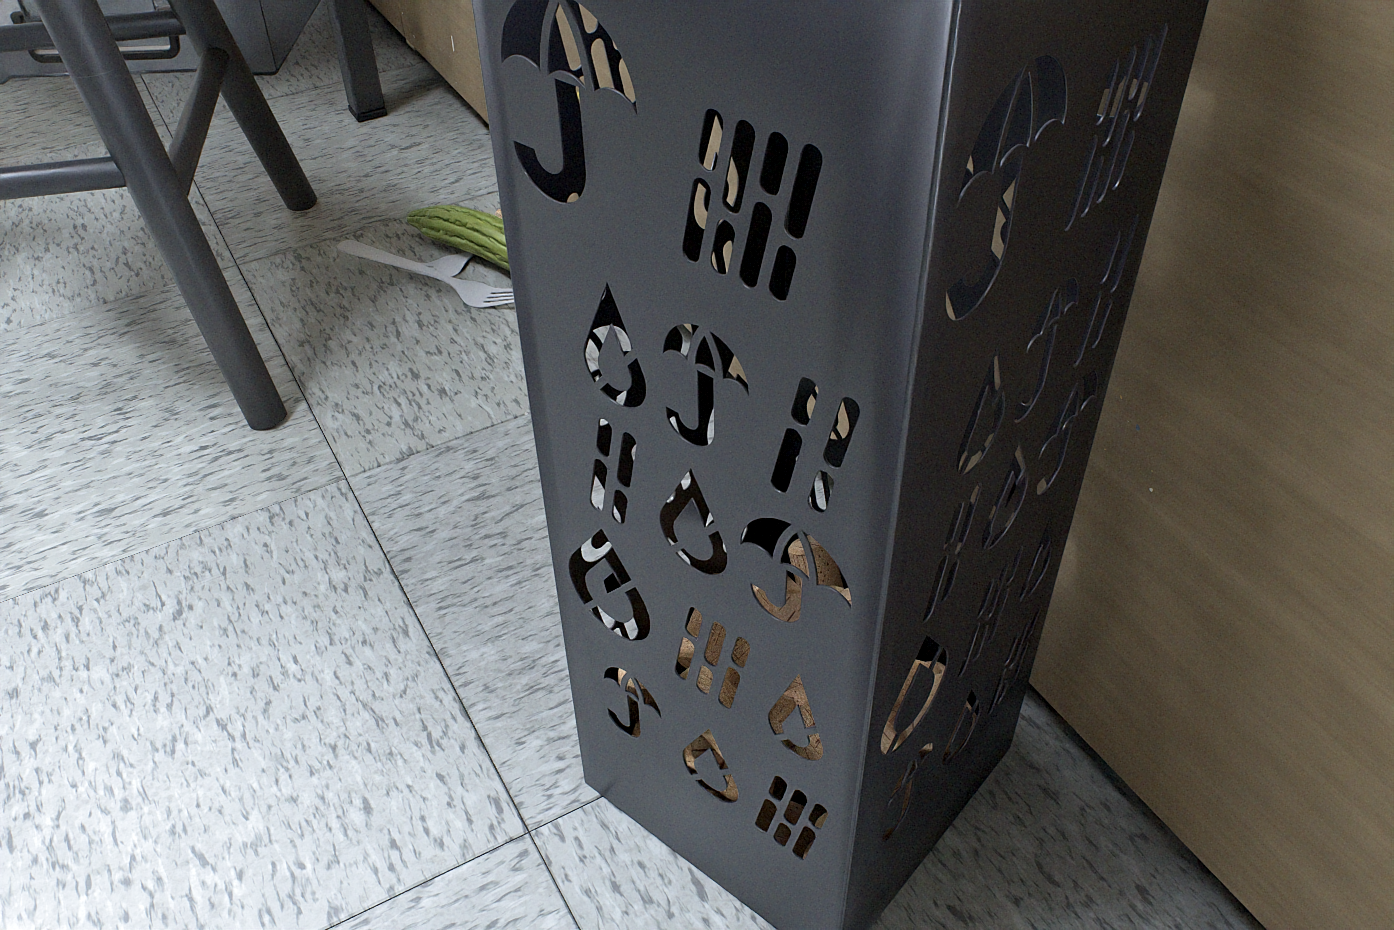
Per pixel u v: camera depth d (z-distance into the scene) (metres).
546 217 0.381
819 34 0.274
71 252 1.018
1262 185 0.393
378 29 1.360
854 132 0.283
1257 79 0.381
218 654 0.689
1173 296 0.445
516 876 0.583
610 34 0.318
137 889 0.581
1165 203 0.433
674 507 0.570
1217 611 0.483
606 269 0.375
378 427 0.837
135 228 1.045
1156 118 0.375
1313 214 0.380
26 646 0.696
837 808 0.461
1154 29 0.340
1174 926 0.557
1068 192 0.343
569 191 0.417
